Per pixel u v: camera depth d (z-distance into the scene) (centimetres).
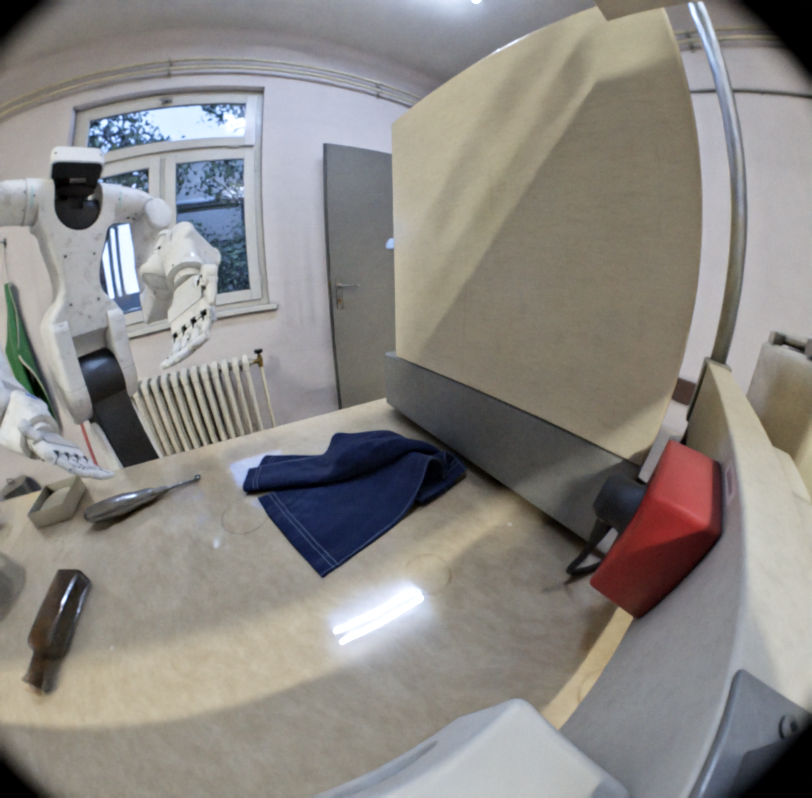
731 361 65.9
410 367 41.0
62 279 28.5
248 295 143.5
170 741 5.7
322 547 23.7
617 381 16.3
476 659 13.8
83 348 39.4
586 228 14.9
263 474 32.5
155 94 60.5
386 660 14.2
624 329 14.9
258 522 26.3
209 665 11.9
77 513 21.5
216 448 39.5
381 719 10.2
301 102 103.7
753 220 37.6
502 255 22.3
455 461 33.9
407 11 60.4
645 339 13.7
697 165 6.4
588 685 9.8
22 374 65.2
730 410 11.7
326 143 116.0
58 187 20.5
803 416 7.1
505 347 25.2
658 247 11.0
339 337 168.9
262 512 27.7
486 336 26.9
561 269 17.9
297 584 19.9
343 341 171.3
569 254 16.9
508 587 19.0
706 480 8.2
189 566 19.7
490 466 30.7
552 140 13.8
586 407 19.0
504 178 19.0
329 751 8.0
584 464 19.9
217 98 81.3
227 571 20.1
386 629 16.5
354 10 58.6
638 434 15.3
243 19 48.9
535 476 25.0
